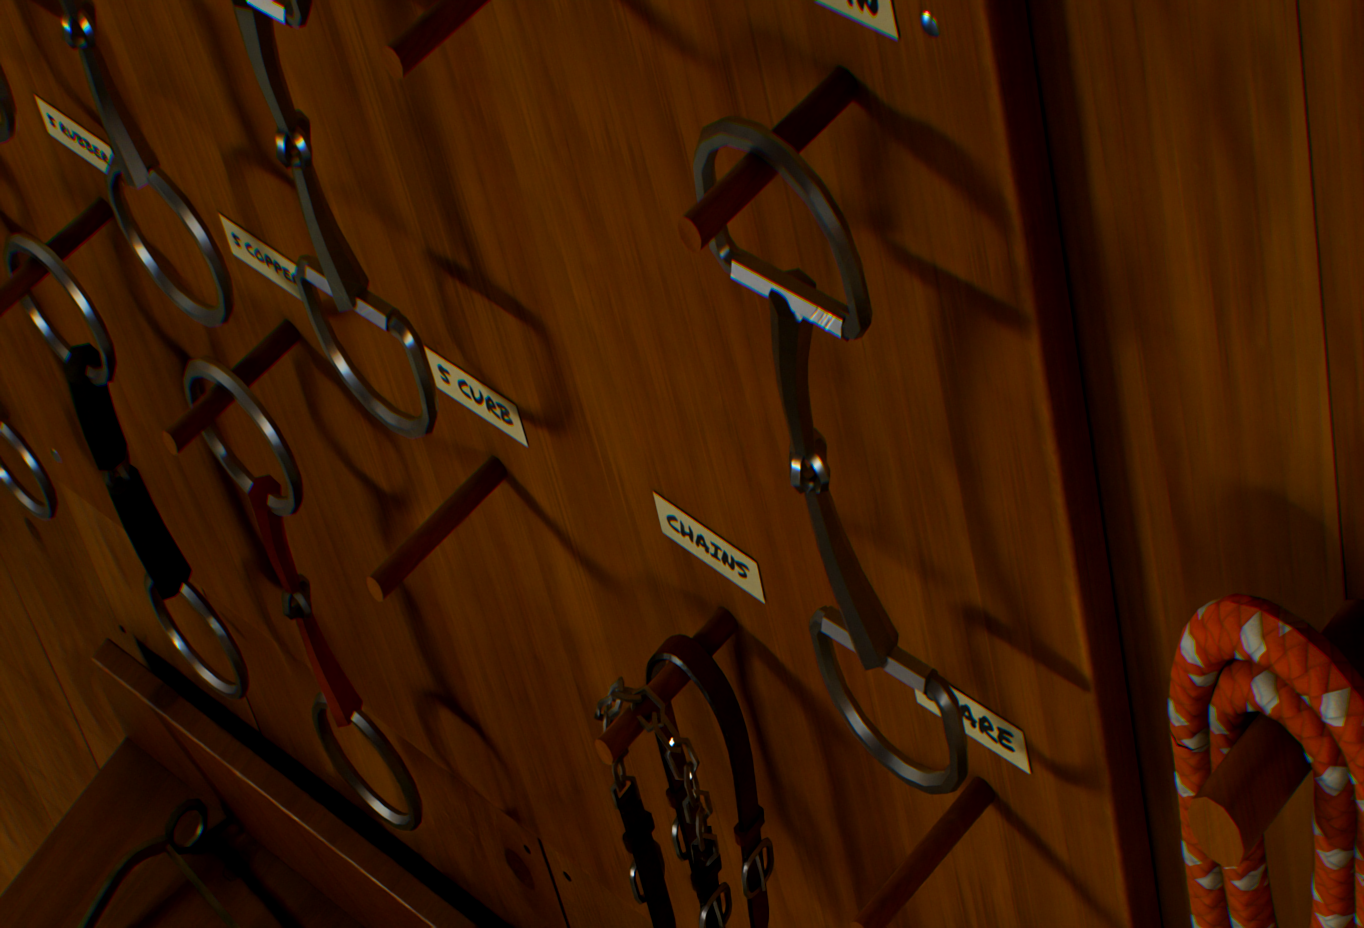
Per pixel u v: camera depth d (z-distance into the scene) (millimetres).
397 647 1623
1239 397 1025
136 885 1964
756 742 1388
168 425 1665
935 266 1065
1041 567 1133
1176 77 950
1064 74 988
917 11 987
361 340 1429
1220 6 917
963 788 1276
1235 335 1006
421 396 1300
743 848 1362
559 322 1282
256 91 1352
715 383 1221
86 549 1956
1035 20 982
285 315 1472
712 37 1077
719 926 1365
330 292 1299
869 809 1348
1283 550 1059
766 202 1117
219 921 1935
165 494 1732
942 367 1100
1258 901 1097
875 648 1150
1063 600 1136
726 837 1472
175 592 1658
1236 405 1028
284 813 1886
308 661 1729
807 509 1229
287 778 1894
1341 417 993
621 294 1232
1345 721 991
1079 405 1083
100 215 1540
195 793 1988
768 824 1430
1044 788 1229
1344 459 1005
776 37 1050
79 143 1521
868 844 1369
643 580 1371
